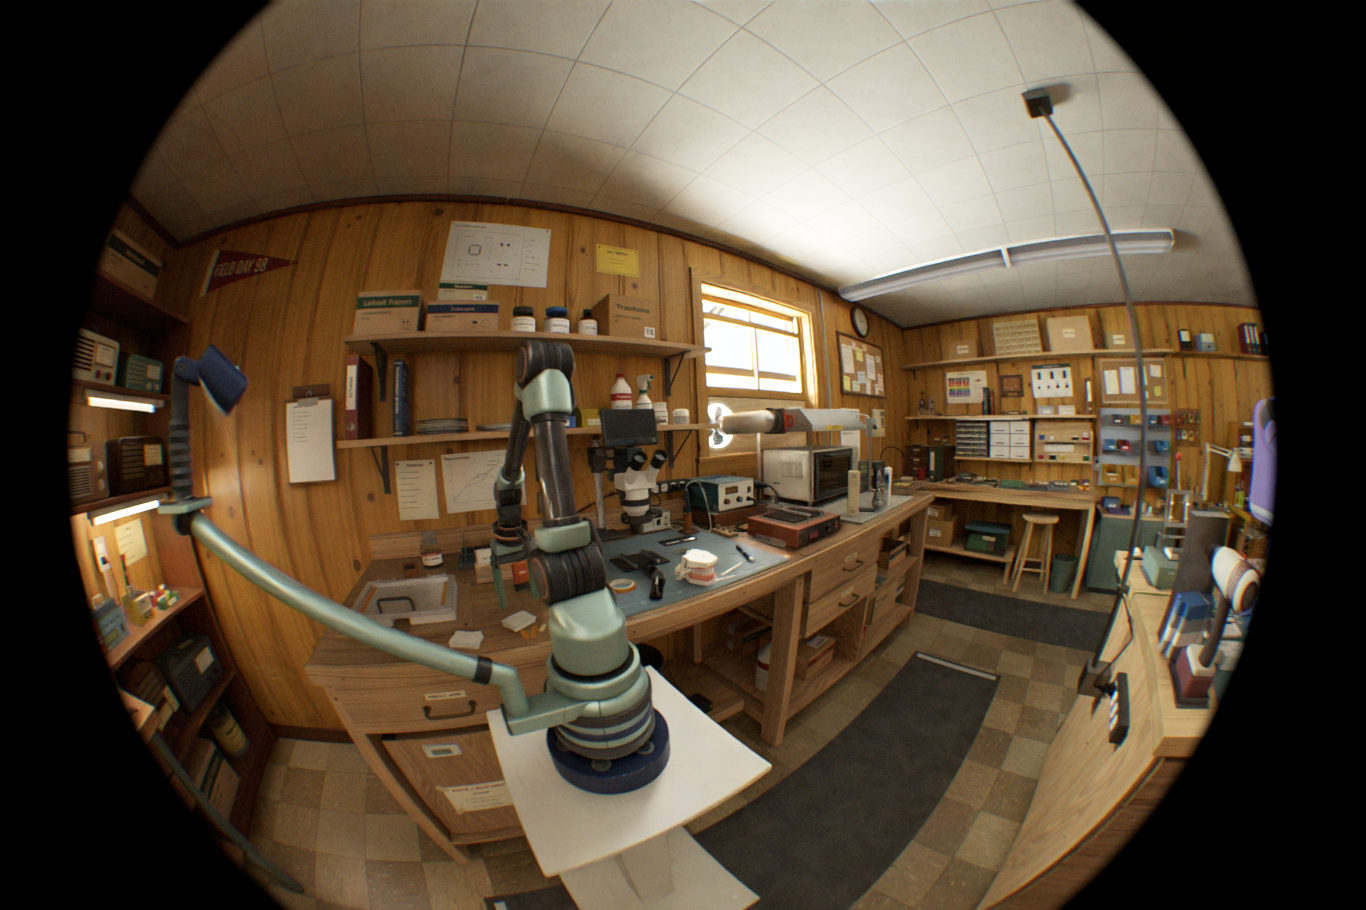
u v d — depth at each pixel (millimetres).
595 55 488
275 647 603
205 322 412
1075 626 982
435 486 1050
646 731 351
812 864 460
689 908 354
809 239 1549
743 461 1764
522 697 289
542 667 582
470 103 554
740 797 814
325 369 803
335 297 791
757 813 725
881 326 2694
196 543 409
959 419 2418
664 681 561
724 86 625
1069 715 381
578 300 1307
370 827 354
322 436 788
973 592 1884
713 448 1774
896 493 1751
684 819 260
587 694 320
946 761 687
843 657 1393
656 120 779
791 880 416
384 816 438
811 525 1092
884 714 1082
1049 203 631
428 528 1034
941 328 2612
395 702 413
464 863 394
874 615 1649
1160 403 741
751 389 1899
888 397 2731
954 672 1181
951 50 252
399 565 890
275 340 662
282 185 436
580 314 1315
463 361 1093
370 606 548
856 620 1352
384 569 838
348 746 678
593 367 1356
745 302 1893
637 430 1024
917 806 546
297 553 735
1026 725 621
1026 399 1965
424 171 780
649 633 697
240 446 594
